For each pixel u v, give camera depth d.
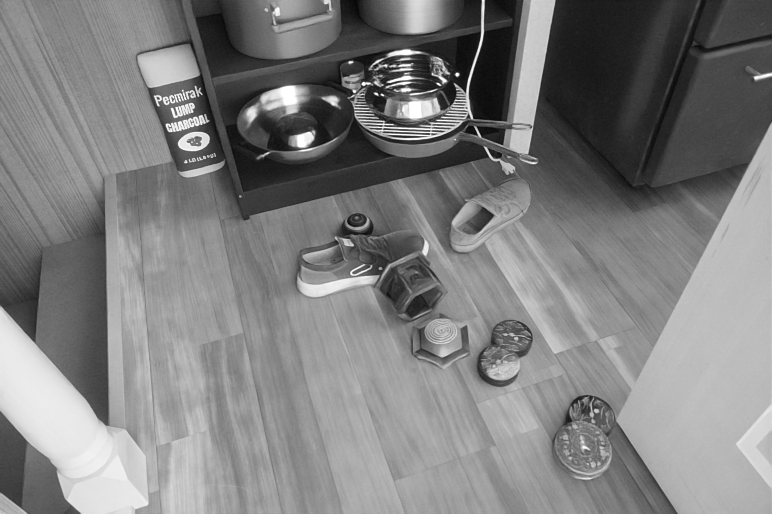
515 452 1.034
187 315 1.263
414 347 1.174
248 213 1.448
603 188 1.497
